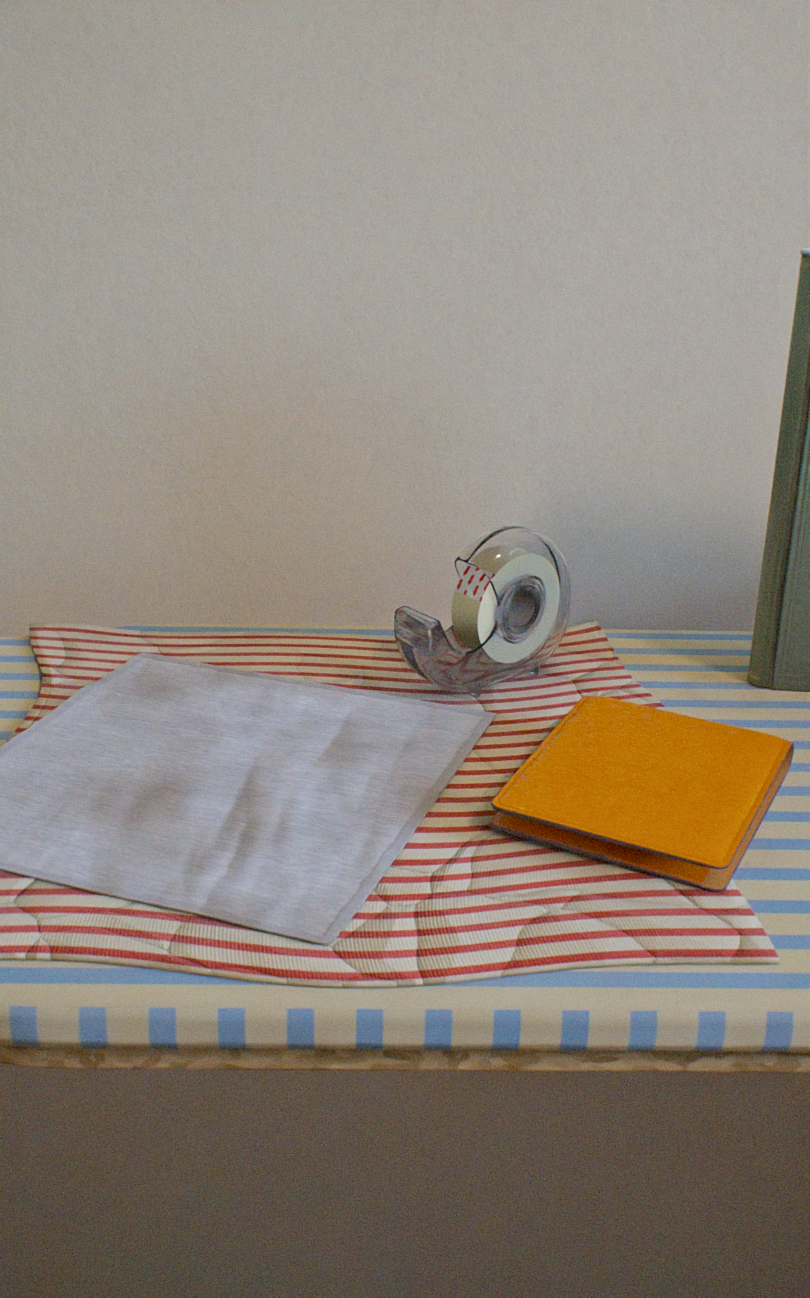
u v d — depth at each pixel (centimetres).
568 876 49.4
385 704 62.9
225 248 71.5
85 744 58.1
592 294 72.8
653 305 73.1
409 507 77.1
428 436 75.5
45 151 69.5
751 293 73.0
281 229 71.2
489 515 77.3
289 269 72.0
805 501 62.5
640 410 75.2
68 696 63.0
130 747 58.0
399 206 70.9
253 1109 93.0
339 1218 96.8
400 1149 94.6
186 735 59.3
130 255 71.6
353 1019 42.4
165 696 63.1
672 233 71.7
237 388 74.3
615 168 70.4
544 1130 94.2
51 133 69.2
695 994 43.2
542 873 49.5
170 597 78.8
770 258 72.3
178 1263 98.1
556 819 50.7
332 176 70.3
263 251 71.6
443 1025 42.5
